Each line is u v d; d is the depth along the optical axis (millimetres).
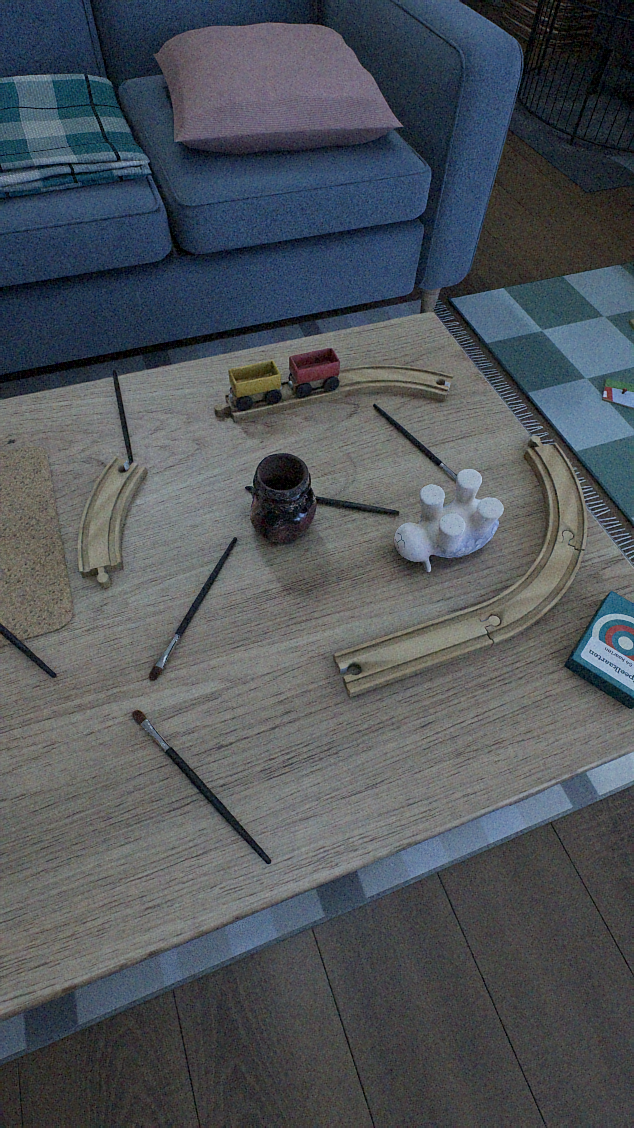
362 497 651
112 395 727
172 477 657
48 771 480
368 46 1267
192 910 430
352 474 669
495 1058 726
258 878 443
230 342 1466
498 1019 747
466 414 730
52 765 483
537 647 557
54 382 1363
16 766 481
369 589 586
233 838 457
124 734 499
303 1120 689
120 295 1132
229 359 772
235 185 1056
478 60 1019
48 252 1000
